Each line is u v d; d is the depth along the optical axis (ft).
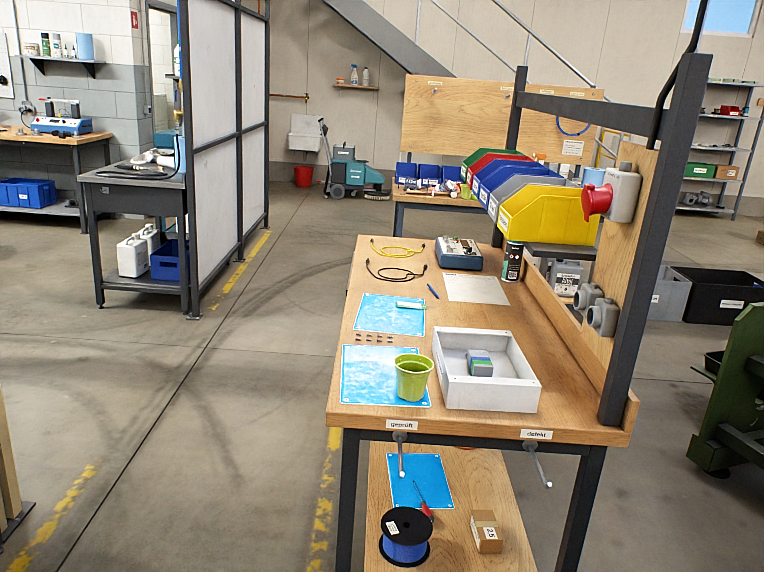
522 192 5.309
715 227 24.976
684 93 3.428
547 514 7.449
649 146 3.804
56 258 15.275
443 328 5.112
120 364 10.282
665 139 3.592
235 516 7.027
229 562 6.373
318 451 8.341
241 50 14.356
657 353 12.342
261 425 8.843
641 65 25.859
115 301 12.890
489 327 5.781
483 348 5.217
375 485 6.653
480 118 13.681
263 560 6.432
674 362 11.984
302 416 9.151
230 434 8.573
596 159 27.141
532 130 13.756
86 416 8.740
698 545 7.123
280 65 26.103
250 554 6.498
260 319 12.534
